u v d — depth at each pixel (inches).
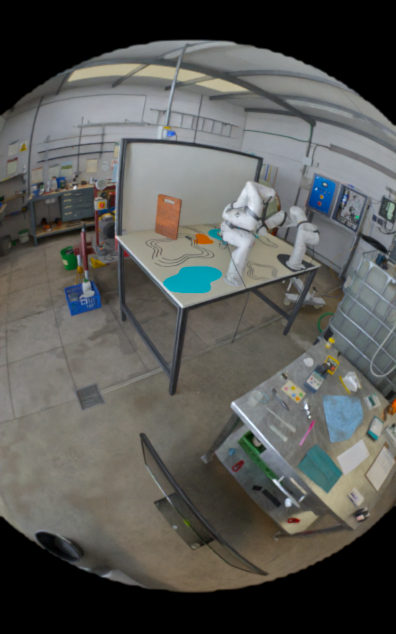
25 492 33.47
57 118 93.97
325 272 156.90
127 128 132.31
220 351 84.41
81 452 49.11
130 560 26.65
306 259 74.99
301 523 31.35
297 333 97.84
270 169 178.93
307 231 59.81
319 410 33.63
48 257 121.09
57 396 60.13
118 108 115.08
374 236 125.26
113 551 28.09
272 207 114.78
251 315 103.02
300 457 27.07
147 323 90.37
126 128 131.90
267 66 48.11
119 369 72.29
